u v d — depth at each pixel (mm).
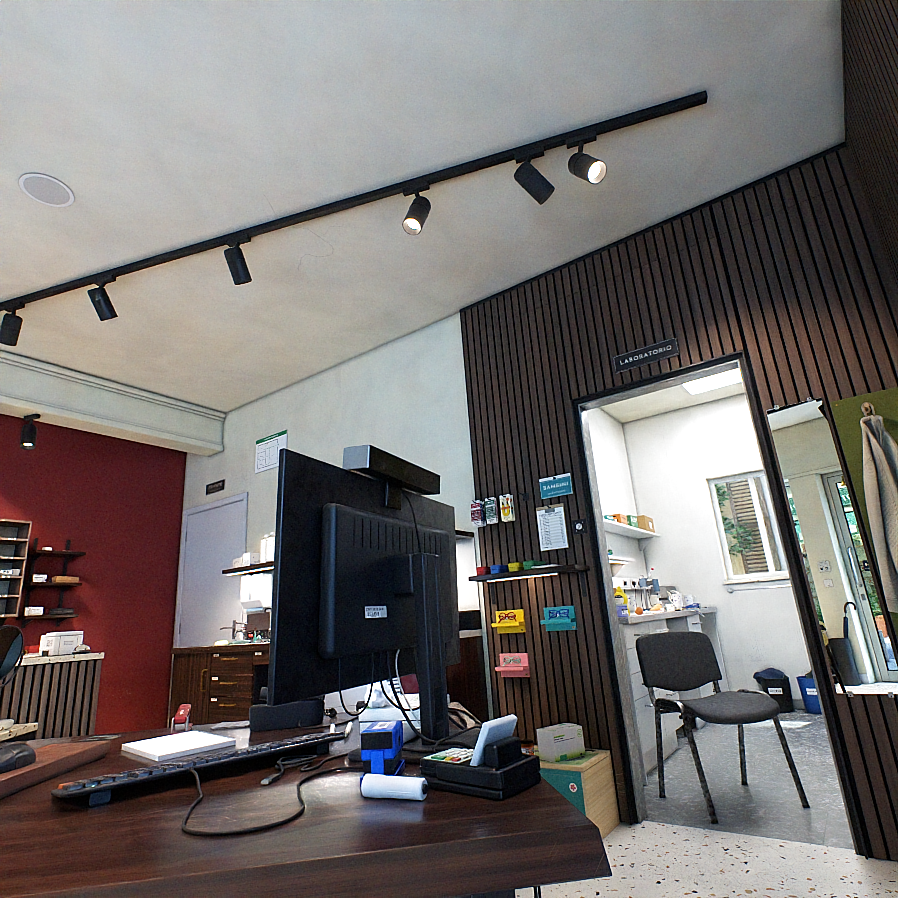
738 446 5694
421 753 899
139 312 3620
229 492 5068
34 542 4406
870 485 2198
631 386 3046
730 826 2497
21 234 2868
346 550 936
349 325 3951
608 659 2802
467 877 544
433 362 3930
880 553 2156
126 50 2011
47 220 2786
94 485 4870
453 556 1380
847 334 2478
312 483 927
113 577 4829
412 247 3175
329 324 3920
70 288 3270
